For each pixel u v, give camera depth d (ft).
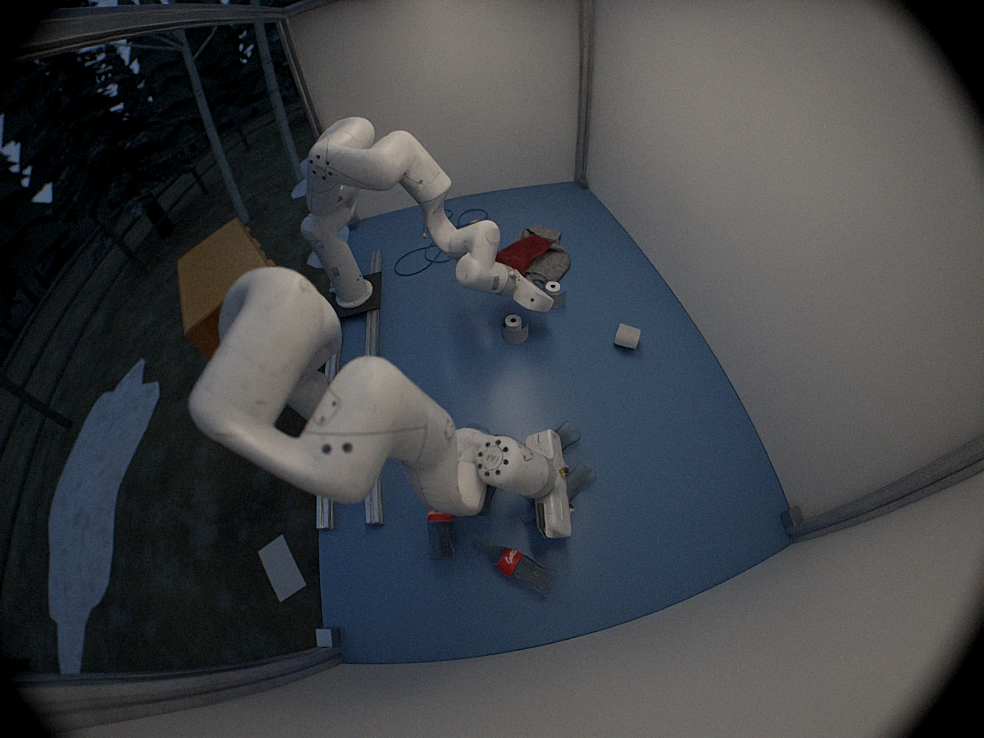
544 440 1.963
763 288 1.908
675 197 2.636
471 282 2.316
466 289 3.413
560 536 1.780
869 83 0.560
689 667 0.726
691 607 1.439
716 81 1.566
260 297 0.857
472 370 2.849
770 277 1.812
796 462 1.775
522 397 2.657
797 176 1.303
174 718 0.448
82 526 4.544
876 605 0.382
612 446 2.345
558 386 2.676
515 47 2.908
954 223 0.444
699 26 1.389
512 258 3.441
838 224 1.134
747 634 0.753
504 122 3.730
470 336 3.058
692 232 2.560
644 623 1.496
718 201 2.109
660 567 1.826
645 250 3.450
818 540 1.338
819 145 1.048
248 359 0.811
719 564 1.749
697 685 0.586
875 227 0.893
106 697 0.307
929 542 0.395
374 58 2.784
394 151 1.699
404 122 3.531
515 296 2.622
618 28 2.251
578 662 1.176
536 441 1.992
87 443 5.991
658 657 0.925
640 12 1.842
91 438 6.098
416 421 1.071
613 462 2.278
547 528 1.689
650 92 2.343
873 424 1.105
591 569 1.896
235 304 0.952
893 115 0.530
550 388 2.674
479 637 1.732
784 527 1.763
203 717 0.527
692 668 0.709
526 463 1.526
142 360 8.108
